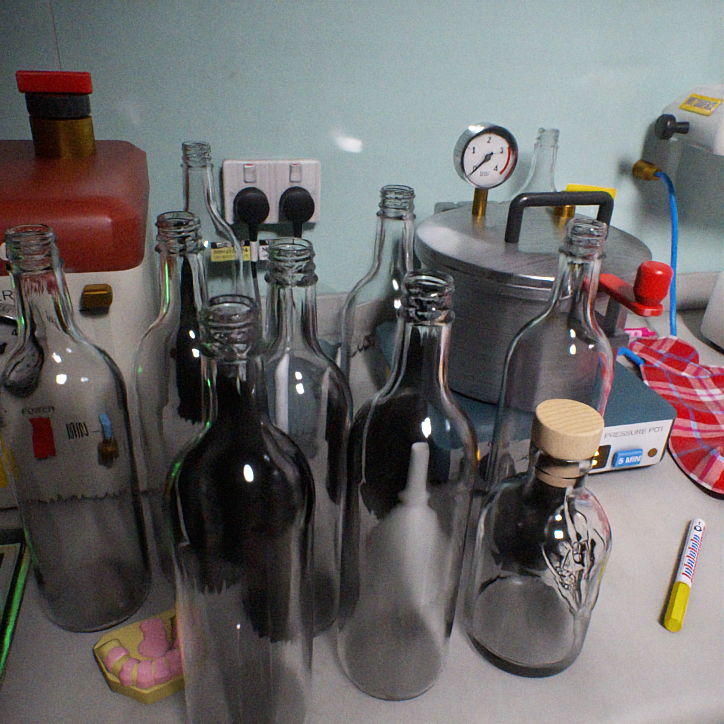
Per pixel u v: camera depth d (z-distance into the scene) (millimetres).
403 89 798
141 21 696
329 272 885
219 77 740
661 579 542
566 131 878
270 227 835
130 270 495
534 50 817
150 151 758
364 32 757
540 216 664
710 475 641
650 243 998
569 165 903
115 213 475
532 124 861
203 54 726
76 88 579
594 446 393
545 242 592
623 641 486
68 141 580
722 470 637
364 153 822
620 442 630
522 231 615
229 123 765
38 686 432
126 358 524
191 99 743
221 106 755
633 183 942
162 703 426
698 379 830
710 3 847
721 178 976
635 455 635
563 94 853
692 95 817
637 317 1023
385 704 433
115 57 705
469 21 781
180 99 740
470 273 573
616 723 431
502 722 426
